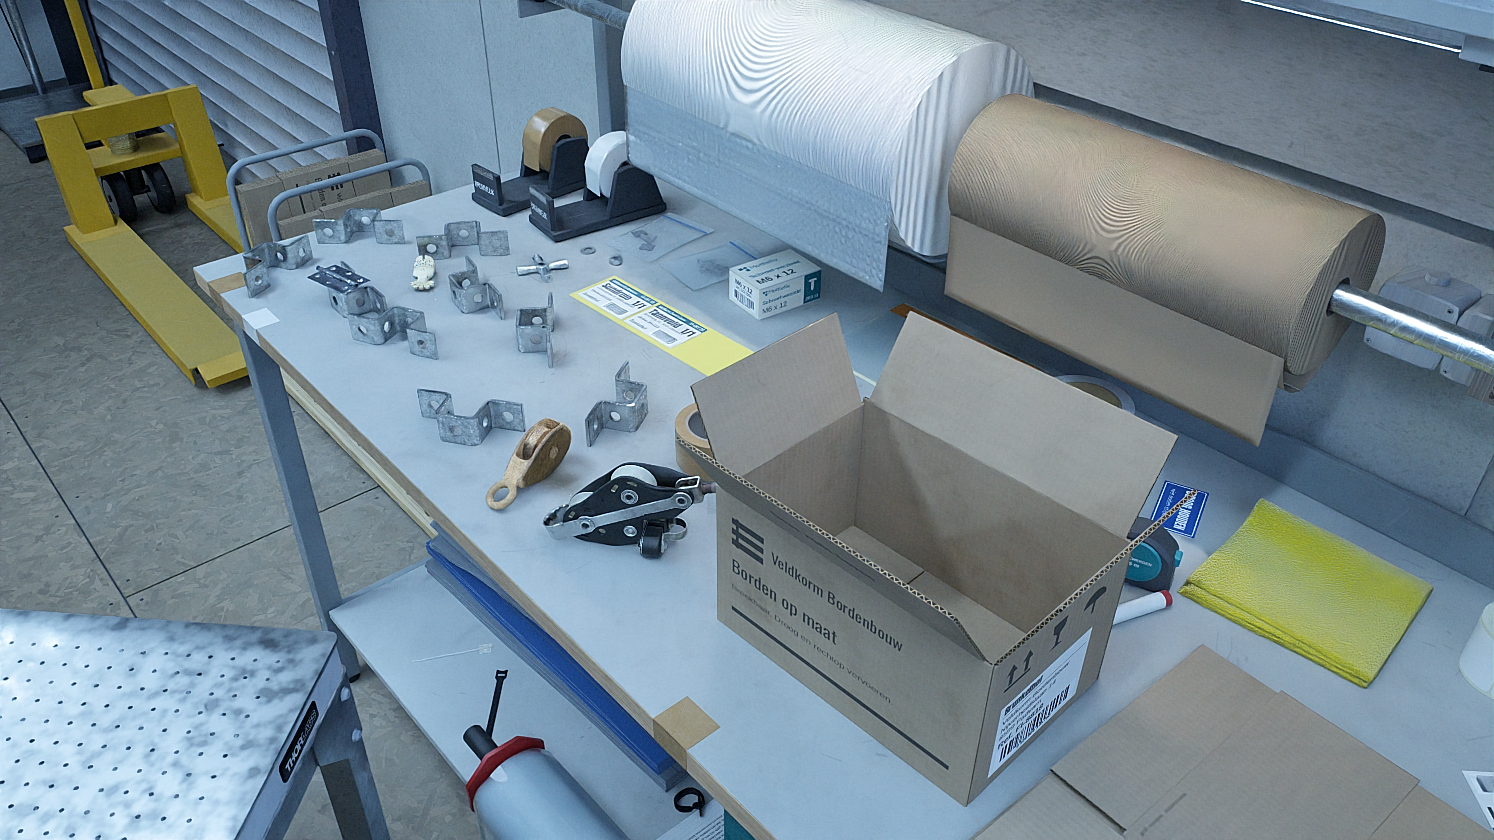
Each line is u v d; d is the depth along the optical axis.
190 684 1.221
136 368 3.157
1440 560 1.231
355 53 2.874
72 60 4.823
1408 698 1.080
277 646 1.266
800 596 1.027
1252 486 1.337
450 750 1.881
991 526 1.111
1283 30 1.145
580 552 1.232
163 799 1.104
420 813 2.014
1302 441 1.309
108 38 4.582
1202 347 1.112
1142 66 1.274
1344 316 1.099
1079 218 1.149
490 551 1.232
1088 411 1.029
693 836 1.754
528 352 1.556
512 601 2.017
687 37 1.460
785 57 1.354
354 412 1.439
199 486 2.743
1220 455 1.385
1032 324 1.267
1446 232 1.138
